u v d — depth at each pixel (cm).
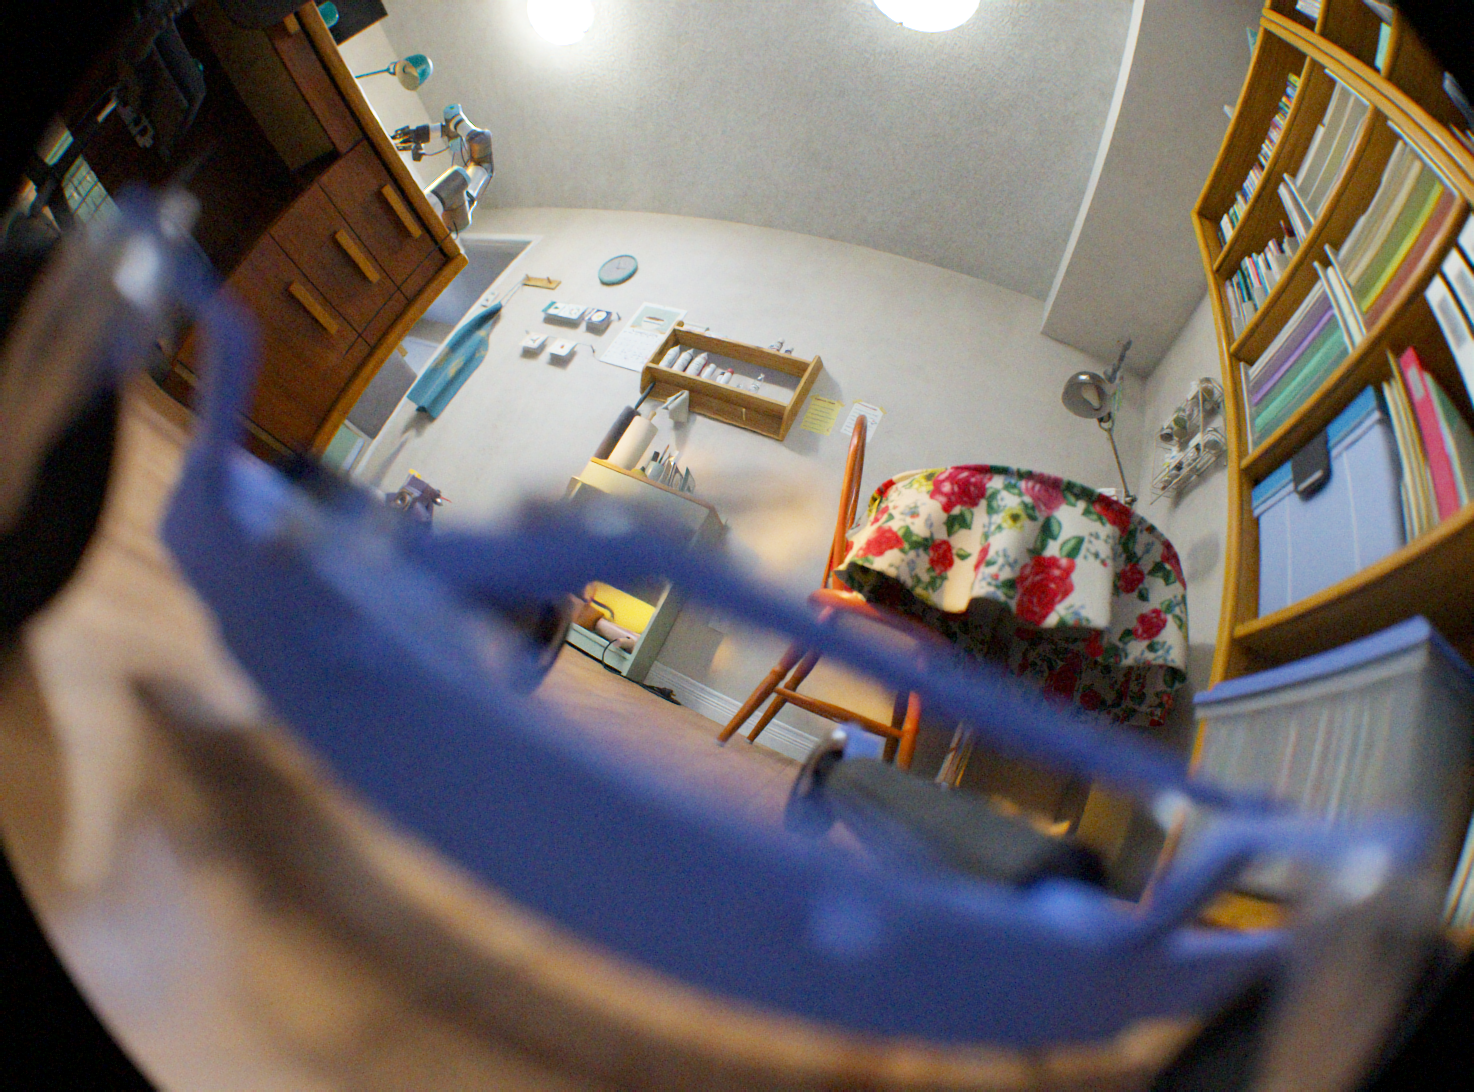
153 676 9.7
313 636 8.8
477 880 10.1
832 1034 9.7
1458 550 15.6
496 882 10.2
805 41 150.9
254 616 11.0
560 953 14.4
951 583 100.0
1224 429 117.5
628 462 196.6
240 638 10.7
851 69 157.4
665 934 10.4
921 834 25.4
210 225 66.5
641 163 251.2
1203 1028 5.2
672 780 7.5
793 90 177.7
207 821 7.3
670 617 180.3
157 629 12.0
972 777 153.4
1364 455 35.3
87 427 5.1
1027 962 10.6
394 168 76.9
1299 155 43.7
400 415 251.5
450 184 102.4
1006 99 140.6
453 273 108.1
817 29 143.4
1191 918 9.9
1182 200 118.9
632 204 287.0
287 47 33.9
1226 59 60.2
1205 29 56.0
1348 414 39.0
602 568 13.6
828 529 193.4
